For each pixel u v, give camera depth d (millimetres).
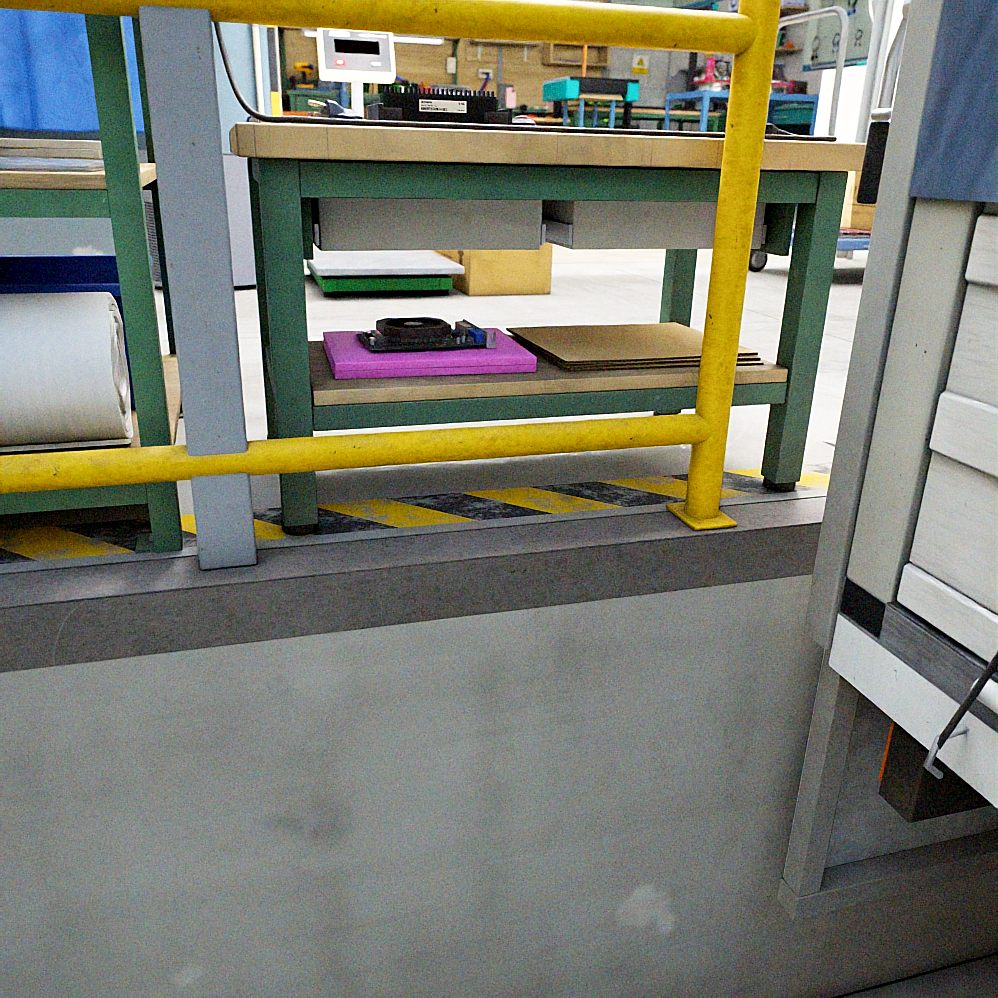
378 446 962
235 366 891
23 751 938
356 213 1010
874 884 1250
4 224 2969
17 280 1351
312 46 7684
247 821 1050
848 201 3613
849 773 1211
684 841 1275
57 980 1054
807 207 1109
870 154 909
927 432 862
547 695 1110
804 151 1040
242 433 917
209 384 890
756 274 3553
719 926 1364
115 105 834
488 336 1136
